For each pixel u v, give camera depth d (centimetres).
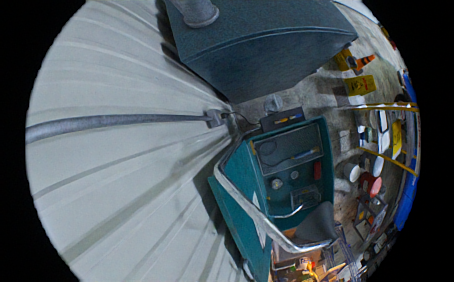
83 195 9.9
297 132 93.4
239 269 42.6
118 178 17.3
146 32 30.9
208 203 44.1
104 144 16.2
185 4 21.7
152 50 34.9
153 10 35.4
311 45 41.7
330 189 89.5
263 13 29.4
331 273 70.3
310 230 22.8
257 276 40.2
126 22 20.5
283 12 27.6
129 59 24.0
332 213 22.8
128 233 13.1
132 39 24.7
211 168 56.6
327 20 23.4
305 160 95.0
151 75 33.0
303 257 102.3
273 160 110.9
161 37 38.6
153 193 22.7
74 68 8.1
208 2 24.6
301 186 108.9
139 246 14.9
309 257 100.9
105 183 14.4
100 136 15.6
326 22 23.9
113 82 18.8
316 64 70.9
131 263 11.2
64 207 5.7
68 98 9.0
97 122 12.3
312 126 99.9
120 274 7.8
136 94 26.1
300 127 102.3
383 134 83.9
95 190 12.3
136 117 20.1
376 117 85.6
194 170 39.0
